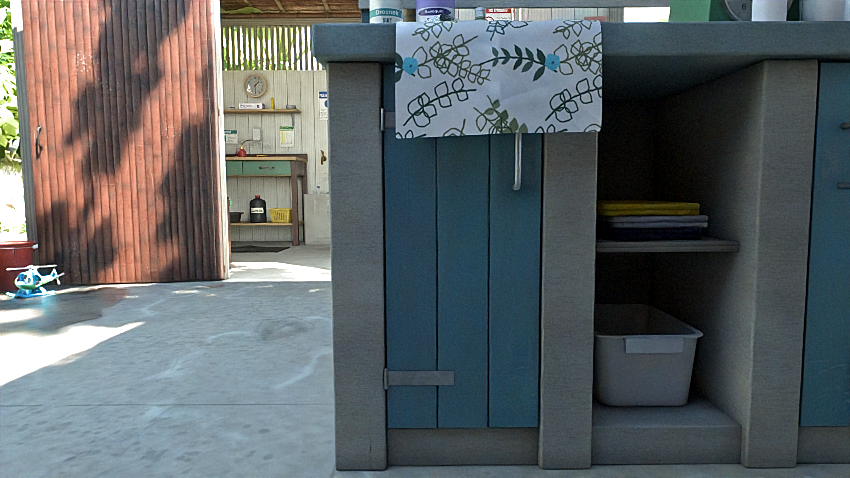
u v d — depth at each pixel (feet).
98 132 10.893
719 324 4.077
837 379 3.705
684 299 4.636
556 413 3.712
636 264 5.342
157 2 10.896
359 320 3.656
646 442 3.798
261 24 19.816
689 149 4.533
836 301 3.658
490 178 3.588
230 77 19.987
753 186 3.641
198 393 5.198
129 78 10.917
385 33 3.398
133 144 11.036
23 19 10.477
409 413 3.726
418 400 3.718
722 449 3.802
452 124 3.381
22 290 10.006
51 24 10.568
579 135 3.550
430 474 3.702
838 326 3.673
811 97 3.528
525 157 3.575
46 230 10.857
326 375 5.683
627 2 5.158
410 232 3.618
